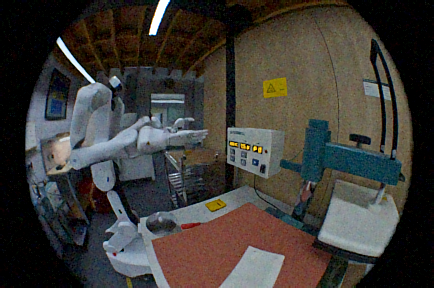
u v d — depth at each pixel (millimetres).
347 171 192
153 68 1962
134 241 704
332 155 232
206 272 167
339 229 129
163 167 3483
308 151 300
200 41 1335
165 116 5722
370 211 102
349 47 163
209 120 1226
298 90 489
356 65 181
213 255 217
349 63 211
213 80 1089
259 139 397
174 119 5725
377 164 105
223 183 1074
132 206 1560
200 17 877
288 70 503
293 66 472
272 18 432
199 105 3023
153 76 2207
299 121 520
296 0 298
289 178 596
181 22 927
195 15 828
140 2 289
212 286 130
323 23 202
